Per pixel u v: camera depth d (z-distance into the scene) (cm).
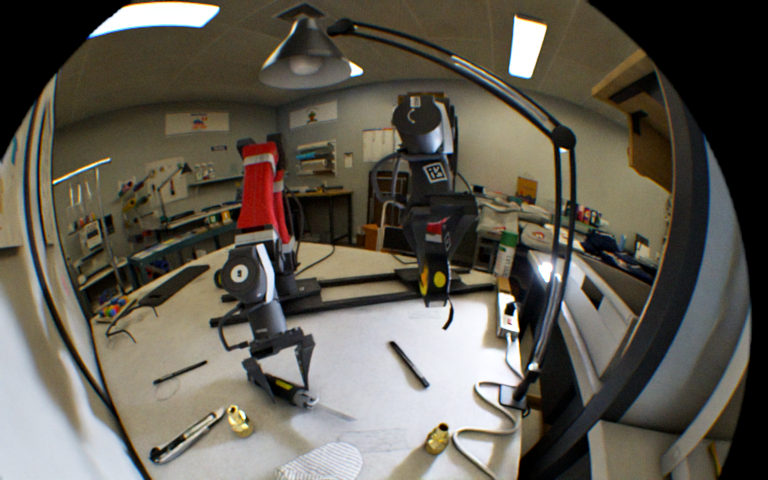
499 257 78.0
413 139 21.6
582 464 22.2
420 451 31.6
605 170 151.3
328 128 305.2
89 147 89.9
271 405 38.7
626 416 15.8
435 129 19.7
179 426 32.5
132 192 176.0
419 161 26.8
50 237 21.7
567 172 188.2
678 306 7.8
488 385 41.6
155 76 82.9
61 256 37.9
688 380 7.9
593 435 17.3
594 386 21.5
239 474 27.4
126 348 49.0
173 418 33.7
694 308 6.3
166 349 49.9
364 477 28.5
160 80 95.2
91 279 133.6
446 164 26.8
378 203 336.2
